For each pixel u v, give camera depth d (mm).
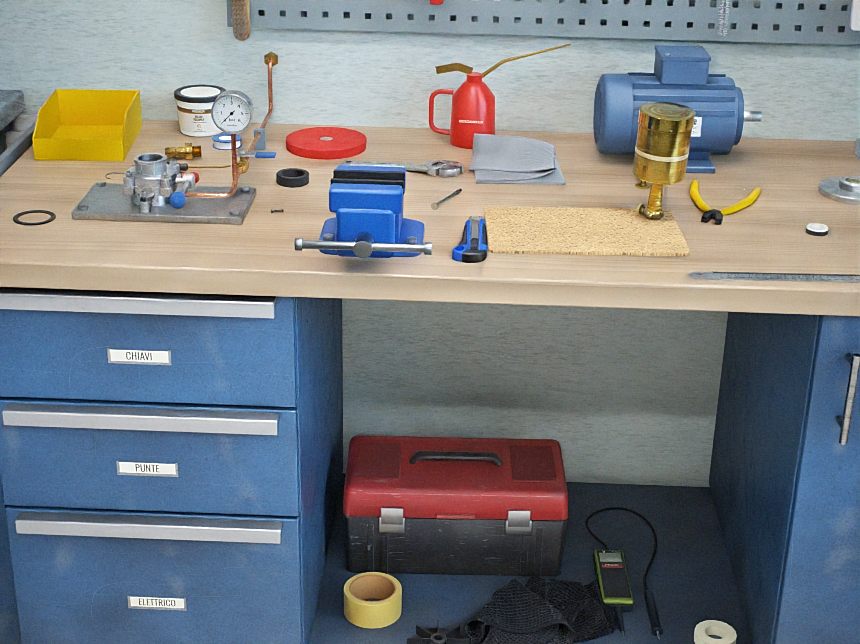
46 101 2483
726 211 2216
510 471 2558
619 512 2776
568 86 2585
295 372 2077
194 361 2074
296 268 1992
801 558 2170
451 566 2561
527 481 2526
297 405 2117
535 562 2548
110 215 2146
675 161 2114
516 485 2514
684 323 2769
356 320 2795
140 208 2146
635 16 2510
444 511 2508
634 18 2512
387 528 2516
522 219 2177
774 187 2353
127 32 2577
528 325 2785
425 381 2845
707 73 2376
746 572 2470
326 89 2606
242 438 2124
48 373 2092
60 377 2094
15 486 2175
